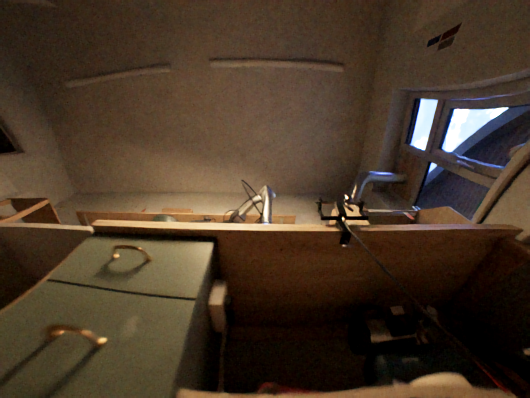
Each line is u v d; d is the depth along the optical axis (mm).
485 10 763
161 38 1513
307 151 2028
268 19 1450
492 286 660
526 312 632
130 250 552
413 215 1122
